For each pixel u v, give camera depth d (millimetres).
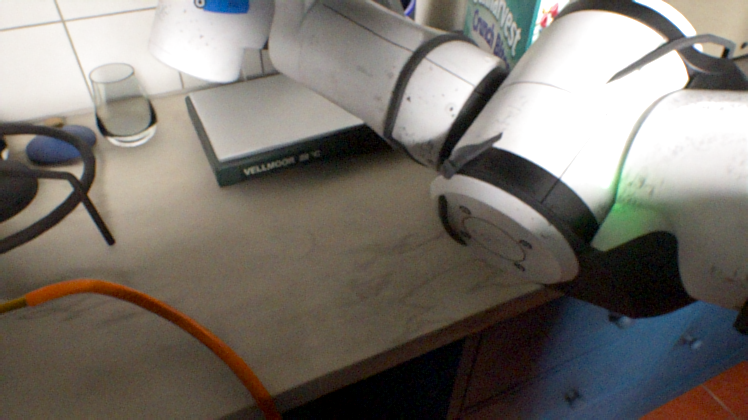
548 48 246
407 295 582
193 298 574
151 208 679
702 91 224
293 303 571
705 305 1006
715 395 1487
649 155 211
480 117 253
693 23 999
